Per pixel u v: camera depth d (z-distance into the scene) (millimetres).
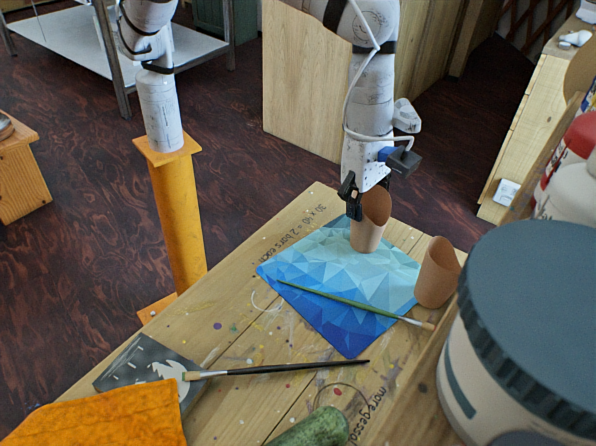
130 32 886
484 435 235
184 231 1346
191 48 3214
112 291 1872
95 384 630
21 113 2903
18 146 1900
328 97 2398
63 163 2520
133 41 910
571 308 207
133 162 2553
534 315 203
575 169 295
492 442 118
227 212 2267
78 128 2797
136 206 2274
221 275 814
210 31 4034
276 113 2707
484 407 225
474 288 213
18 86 3175
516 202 423
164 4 750
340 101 2363
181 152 1166
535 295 212
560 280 219
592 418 171
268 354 699
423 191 2459
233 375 671
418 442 256
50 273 1930
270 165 2584
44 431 596
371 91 649
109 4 2440
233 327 732
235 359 690
